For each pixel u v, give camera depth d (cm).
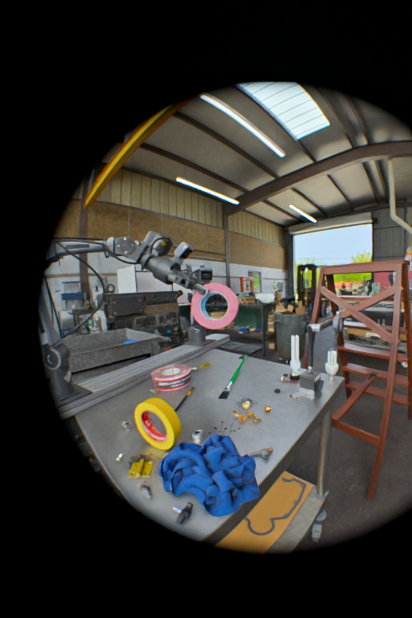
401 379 157.7
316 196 854.1
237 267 898.5
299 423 50.0
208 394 65.1
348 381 204.5
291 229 1136.1
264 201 842.0
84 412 50.6
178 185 648.3
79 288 433.1
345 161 537.1
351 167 641.6
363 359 334.2
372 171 665.1
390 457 131.9
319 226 1047.1
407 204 849.5
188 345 109.1
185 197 684.5
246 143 500.5
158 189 601.4
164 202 624.1
